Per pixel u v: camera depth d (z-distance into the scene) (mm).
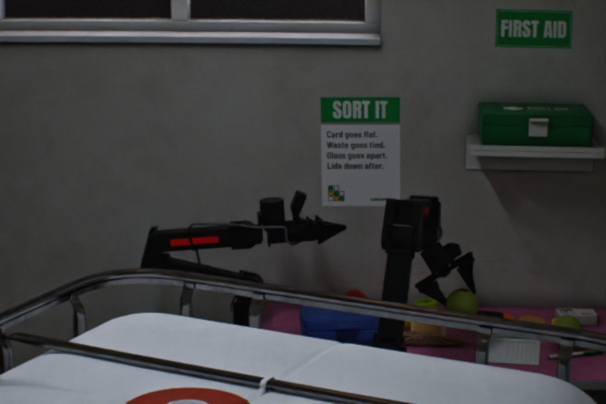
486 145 3654
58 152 3968
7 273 4059
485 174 3894
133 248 4014
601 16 3774
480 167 3885
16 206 4012
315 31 3942
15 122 3957
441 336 3637
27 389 2216
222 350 2368
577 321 3590
